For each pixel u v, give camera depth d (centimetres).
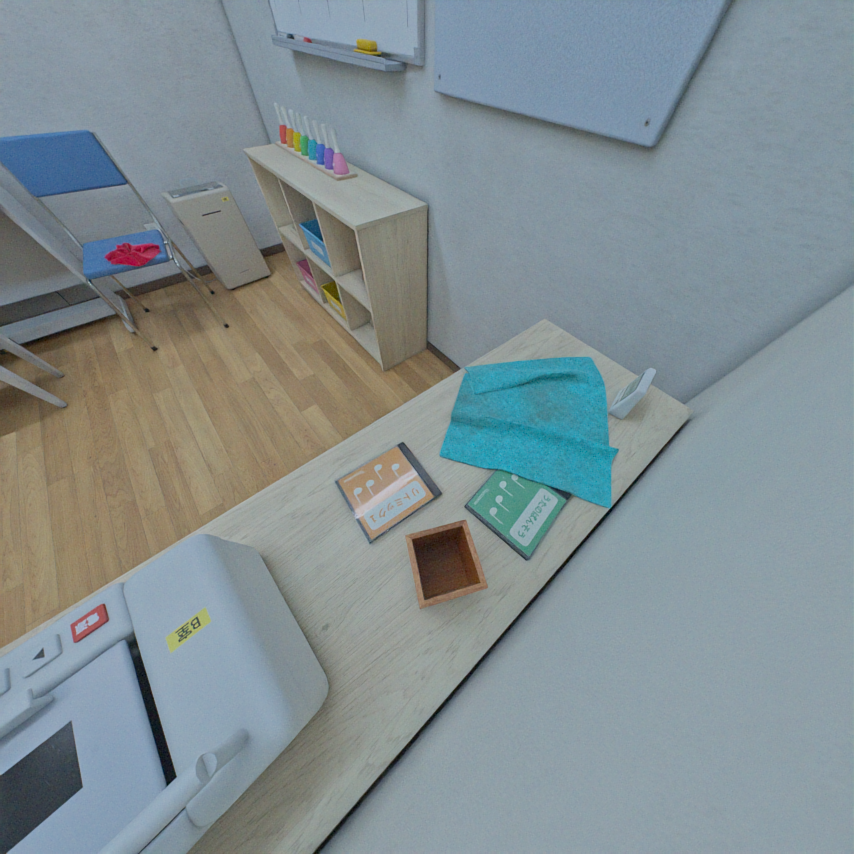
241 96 163.5
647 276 66.7
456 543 39.3
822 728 8.6
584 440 46.9
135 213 168.0
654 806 10.2
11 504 114.0
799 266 49.1
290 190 131.6
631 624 19.3
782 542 15.3
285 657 26.4
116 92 138.3
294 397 147.8
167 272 194.8
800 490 17.4
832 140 40.8
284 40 108.3
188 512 114.1
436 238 114.1
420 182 104.6
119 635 23.8
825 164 42.2
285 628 29.7
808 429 22.1
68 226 156.0
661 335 71.2
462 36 66.8
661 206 58.4
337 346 170.0
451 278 120.3
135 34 131.5
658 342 72.6
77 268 150.6
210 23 141.7
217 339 170.7
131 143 150.8
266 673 23.0
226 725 20.9
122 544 106.9
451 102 79.8
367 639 33.9
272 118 164.2
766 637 12.0
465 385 56.2
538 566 38.8
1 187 130.6
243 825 26.1
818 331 39.7
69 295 173.4
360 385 153.5
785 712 9.6
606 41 50.3
